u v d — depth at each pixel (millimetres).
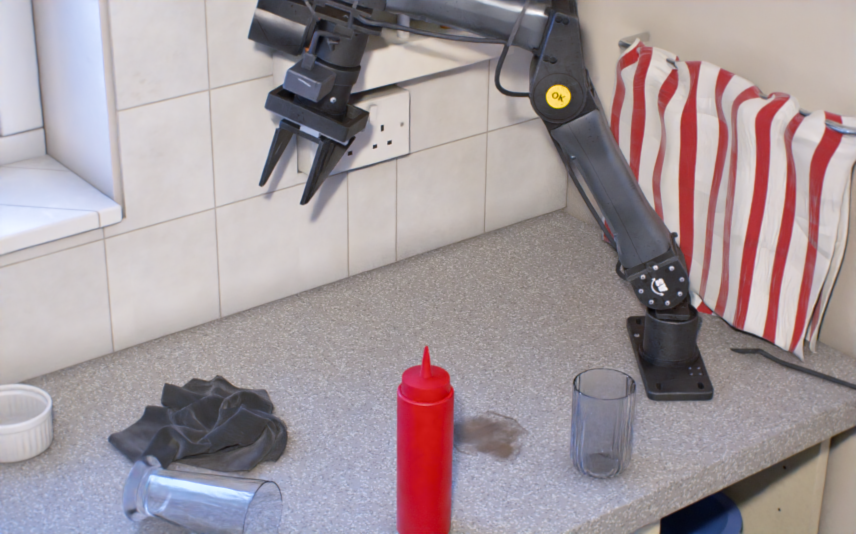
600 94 2248
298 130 1831
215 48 1908
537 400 1888
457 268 2188
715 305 2027
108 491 1715
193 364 1953
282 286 2098
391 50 1983
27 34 1954
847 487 2069
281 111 1826
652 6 2122
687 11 2075
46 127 2012
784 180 1936
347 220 2125
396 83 2091
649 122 2085
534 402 1884
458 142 2193
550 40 1762
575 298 2114
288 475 1745
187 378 1924
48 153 2028
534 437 1817
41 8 1930
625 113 2111
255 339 2009
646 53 2057
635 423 1845
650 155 2094
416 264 2197
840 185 1882
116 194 1907
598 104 1827
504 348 1995
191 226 1978
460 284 2146
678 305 1935
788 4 1939
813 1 1908
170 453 1756
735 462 1798
